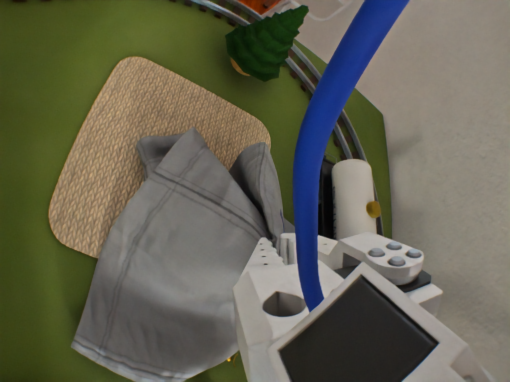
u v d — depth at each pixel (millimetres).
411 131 473
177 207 179
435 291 82
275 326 70
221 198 181
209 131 266
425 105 458
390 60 568
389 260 90
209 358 184
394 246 100
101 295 177
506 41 333
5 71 161
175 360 172
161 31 265
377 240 110
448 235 356
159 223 180
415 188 434
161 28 266
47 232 165
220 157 266
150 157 211
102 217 192
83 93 203
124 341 165
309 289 62
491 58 345
